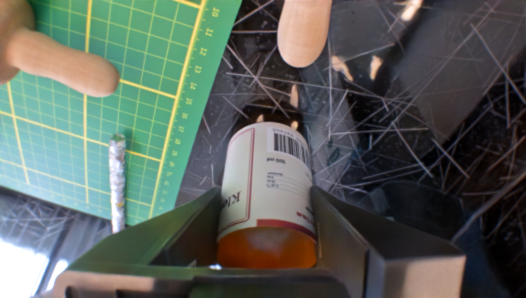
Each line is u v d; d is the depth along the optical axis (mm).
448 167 193
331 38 140
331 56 146
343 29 136
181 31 137
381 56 144
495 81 148
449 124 169
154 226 86
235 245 151
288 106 166
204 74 152
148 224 88
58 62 117
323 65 149
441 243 69
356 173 199
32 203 237
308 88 158
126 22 134
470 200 216
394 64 147
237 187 134
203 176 205
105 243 73
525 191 190
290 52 108
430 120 168
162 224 88
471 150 182
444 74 148
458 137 176
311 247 142
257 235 162
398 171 197
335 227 97
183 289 57
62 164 199
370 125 172
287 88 159
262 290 56
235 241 153
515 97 154
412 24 132
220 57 145
